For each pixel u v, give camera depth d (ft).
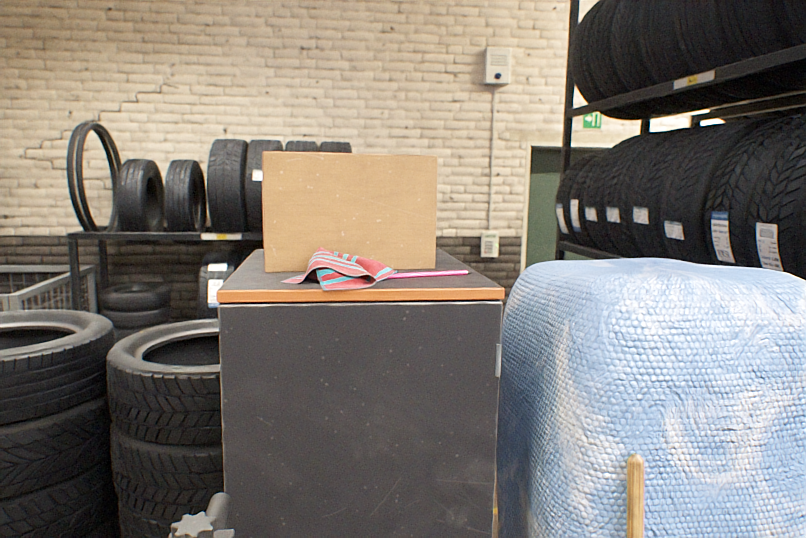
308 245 3.200
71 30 11.987
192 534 2.065
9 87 12.013
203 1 12.187
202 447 5.261
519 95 13.280
